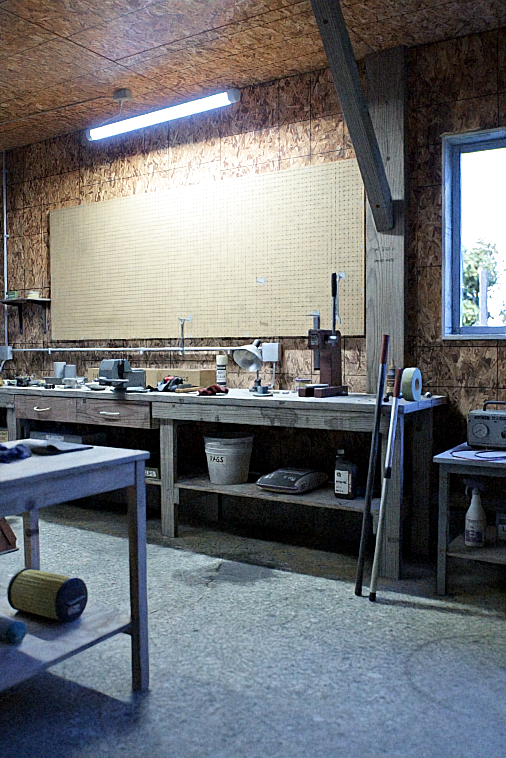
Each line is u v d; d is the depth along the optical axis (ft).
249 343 13.065
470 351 10.803
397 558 9.643
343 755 5.419
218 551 11.089
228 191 13.055
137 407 11.980
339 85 9.837
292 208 12.319
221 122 13.163
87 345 15.447
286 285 12.468
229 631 7.913
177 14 9.899
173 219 13.816
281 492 11.041
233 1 9.529
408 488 11.203
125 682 6.668
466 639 7.608
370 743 5.585
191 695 6.416
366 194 10.932
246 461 11.766
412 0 9.474
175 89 12.877
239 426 13.286
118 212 14.625
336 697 6.363
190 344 13.842
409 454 11.387
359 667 6.974
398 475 9.578
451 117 10.762
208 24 10.232
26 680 6.681
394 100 11.054
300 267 12.292
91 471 5.904
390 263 11.246
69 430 14.160
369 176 10.677
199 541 11.672
